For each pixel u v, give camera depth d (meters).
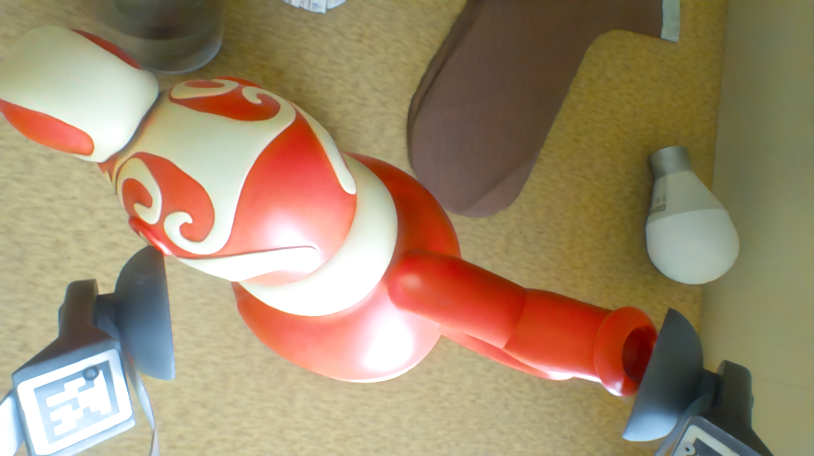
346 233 0.150
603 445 0.358
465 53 0.338
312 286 0.150
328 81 0.306
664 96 0.408
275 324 0.180
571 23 0.373
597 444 0.356
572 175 0.368
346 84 0.310
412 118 0.322
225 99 0.126
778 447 0.355
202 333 0.269
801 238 0.371
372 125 0.314
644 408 0.125
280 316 0.178
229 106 0.125
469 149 0.333
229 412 0.271
